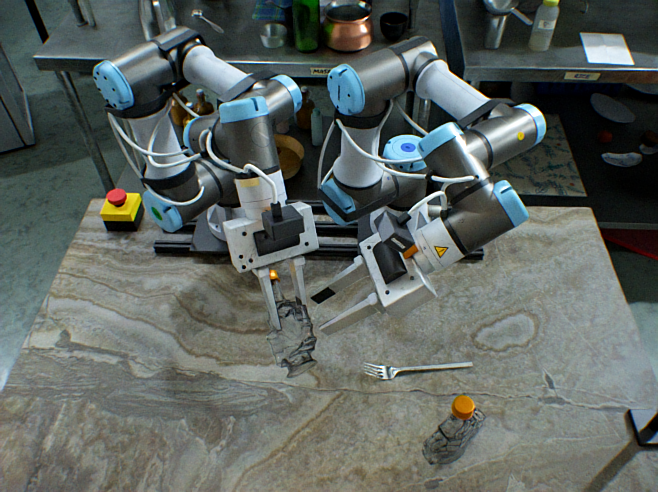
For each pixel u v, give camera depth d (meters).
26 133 2.771
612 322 1.081
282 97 0.843
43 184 2.643
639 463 0.903
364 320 1.092
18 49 3.474
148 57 0.889
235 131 0.719
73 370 1.029
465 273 1.166
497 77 1.690
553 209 1.288
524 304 1.112
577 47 1.734
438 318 1.093
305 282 1.156
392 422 0.953
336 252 1.190
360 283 1.153
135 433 0.947
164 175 0.991
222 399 0.986
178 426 0.954
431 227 0.756
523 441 0.929
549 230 1.244
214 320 1.097
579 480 0.887
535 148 2.421
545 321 1.085
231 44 1.778
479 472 0.896
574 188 2.250
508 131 0.767
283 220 0.695
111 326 1.091
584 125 2.526
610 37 1.770
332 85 0.872
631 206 2.179
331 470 0.901
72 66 1.754
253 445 0.930
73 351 1.055
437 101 0.865
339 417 0.961
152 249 1.223
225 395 0.991
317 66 1.700
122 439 0.941
